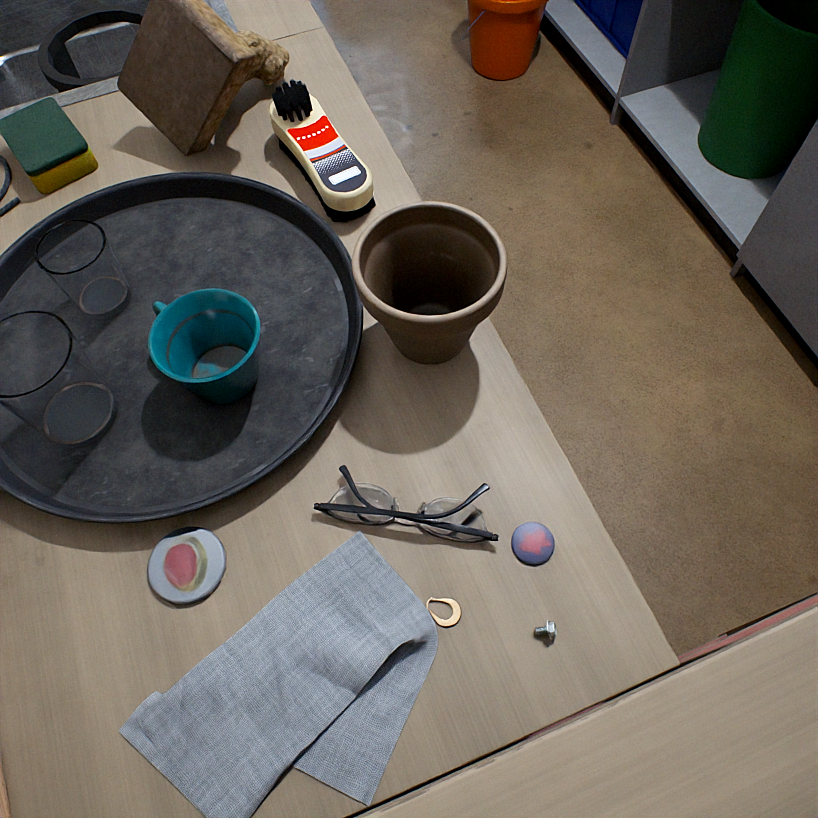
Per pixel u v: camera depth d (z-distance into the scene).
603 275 1.754
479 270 0.533
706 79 1.952
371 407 0.553
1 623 0.480
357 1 2.324
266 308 0.595
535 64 2.146
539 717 0.444
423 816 0.205
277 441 0.536
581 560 0.491
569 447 1.534
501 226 1.838
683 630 1.346
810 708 0.215
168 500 0.515
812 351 1.606
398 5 2.307
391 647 0.450
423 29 2.242
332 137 0.645
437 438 0.539
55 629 0.477
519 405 0.550
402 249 0.544
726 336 1.660
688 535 1.434
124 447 0.537
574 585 0.483
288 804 0.424
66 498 0.518
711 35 1.849
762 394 1.584
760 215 1.545
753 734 0.213
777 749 0.210
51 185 0.667
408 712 0.446
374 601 0.480
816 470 1.494
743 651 0.224
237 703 0.447
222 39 0.596
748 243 1.614
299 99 0.653
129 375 0.567
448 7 2.295
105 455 0.534
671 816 0.203
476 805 0.206
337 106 0.720
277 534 0.506
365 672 0.449
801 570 1.394
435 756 0.435
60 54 0.867
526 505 0.511
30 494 0.504
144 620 0.479
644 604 0.476
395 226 0.529
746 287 1.727
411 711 0.448
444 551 0.497
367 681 0.447
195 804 0.424
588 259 1.779
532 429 0.540
